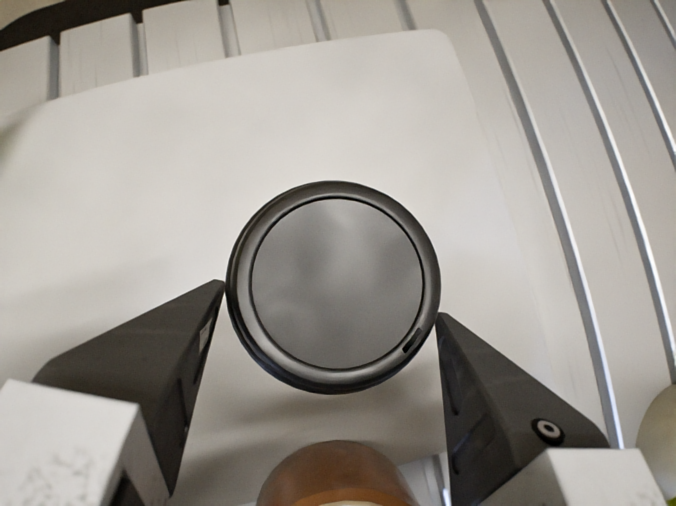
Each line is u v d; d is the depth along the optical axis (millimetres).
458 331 113
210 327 107
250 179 215
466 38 245
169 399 71
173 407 77
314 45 231
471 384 93
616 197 235
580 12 258
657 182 240
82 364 70
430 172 223
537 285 222
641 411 214
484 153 227
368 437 198
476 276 215
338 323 101
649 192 238
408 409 202
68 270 201
